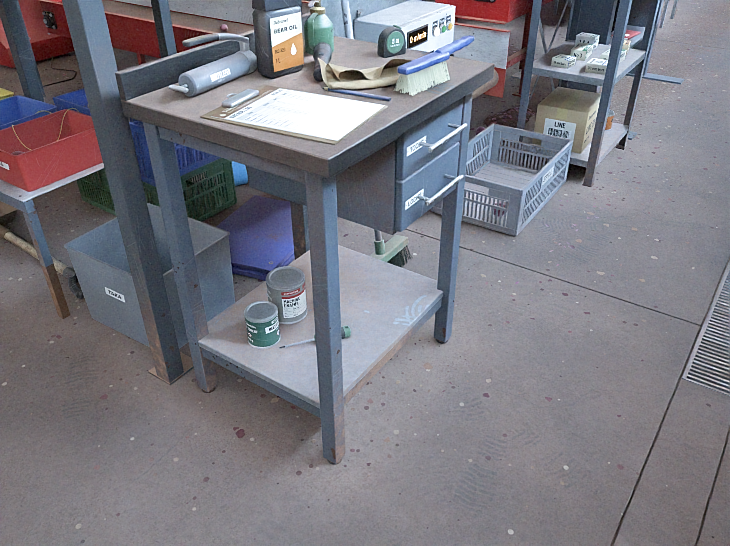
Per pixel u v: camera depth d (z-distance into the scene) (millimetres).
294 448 1767
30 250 2546
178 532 1557
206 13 3793
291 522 1577
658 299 2312
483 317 2236
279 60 1526
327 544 1527
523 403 1898
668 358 2053
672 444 1766
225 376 2004
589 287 2377
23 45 2956
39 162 2023
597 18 3330
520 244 2629
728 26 5506
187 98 1442
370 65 1634
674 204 2898
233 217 2726
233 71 1508
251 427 1831
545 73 2920
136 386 1971
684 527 1555
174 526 1571
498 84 2968
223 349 1789
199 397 1930
